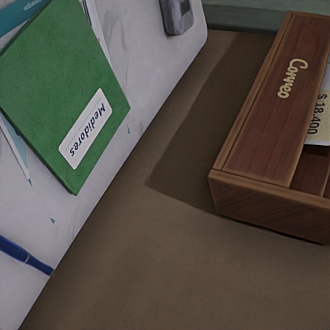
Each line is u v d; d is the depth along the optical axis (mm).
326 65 415
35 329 370
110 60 399
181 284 368
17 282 346
